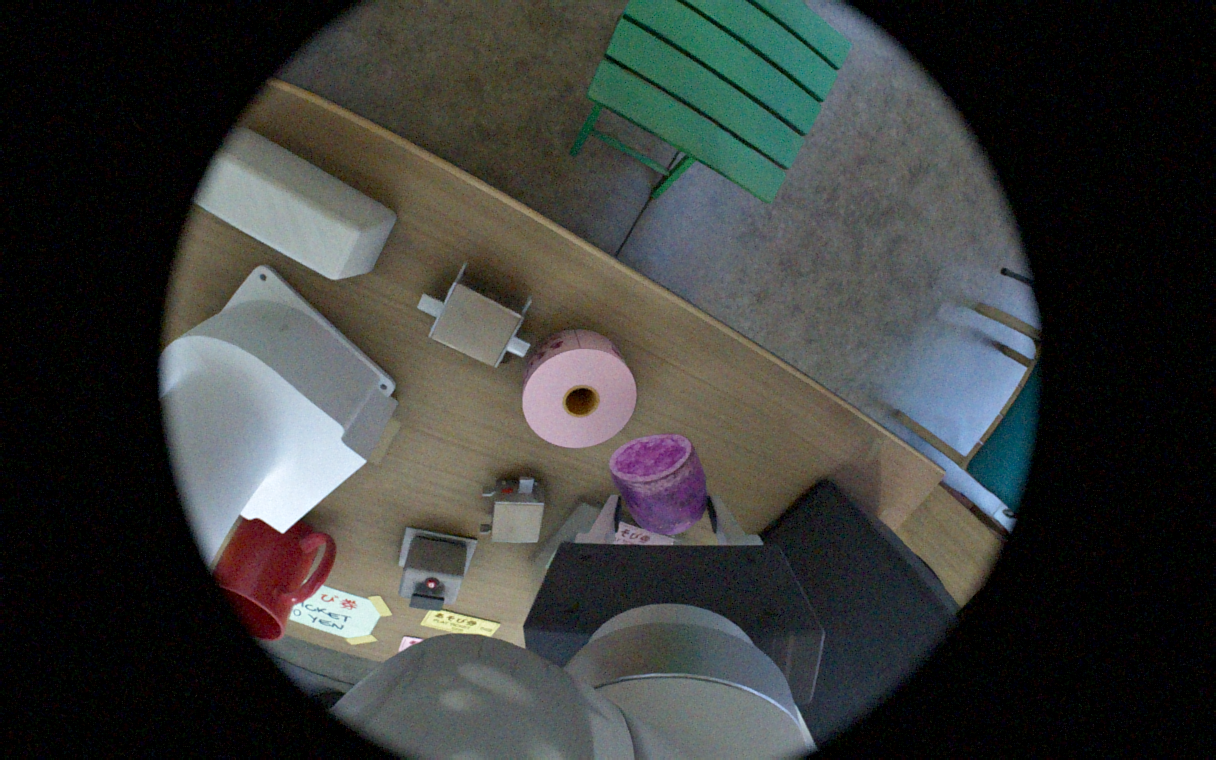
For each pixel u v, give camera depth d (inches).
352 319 10.53
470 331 10.14
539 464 13.89
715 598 5.58
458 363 11.69
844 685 11.48
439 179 9.44
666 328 12.41
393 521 13.91
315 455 8.91
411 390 11.79
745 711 3.08
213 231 8.70
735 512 17.01
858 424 16.06
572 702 2.32
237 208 6.55
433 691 2.06
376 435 10.10
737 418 14.60
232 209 6.52
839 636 12.69
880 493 18.75
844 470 17.25
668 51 17.57
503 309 10.05
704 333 12.74
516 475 13.93
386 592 15.57
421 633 17.23
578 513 15.30
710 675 3.44
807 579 14.88
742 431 14.93
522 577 16.45
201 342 7.22
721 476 15.82
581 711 2.27
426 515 14.04
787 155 20.78
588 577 6.32
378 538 14.16
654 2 16.43
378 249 9.43
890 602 11.99
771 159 21.04
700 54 17.83
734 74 18.48
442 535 14.43
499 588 16.55
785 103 19.49
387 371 11.39
